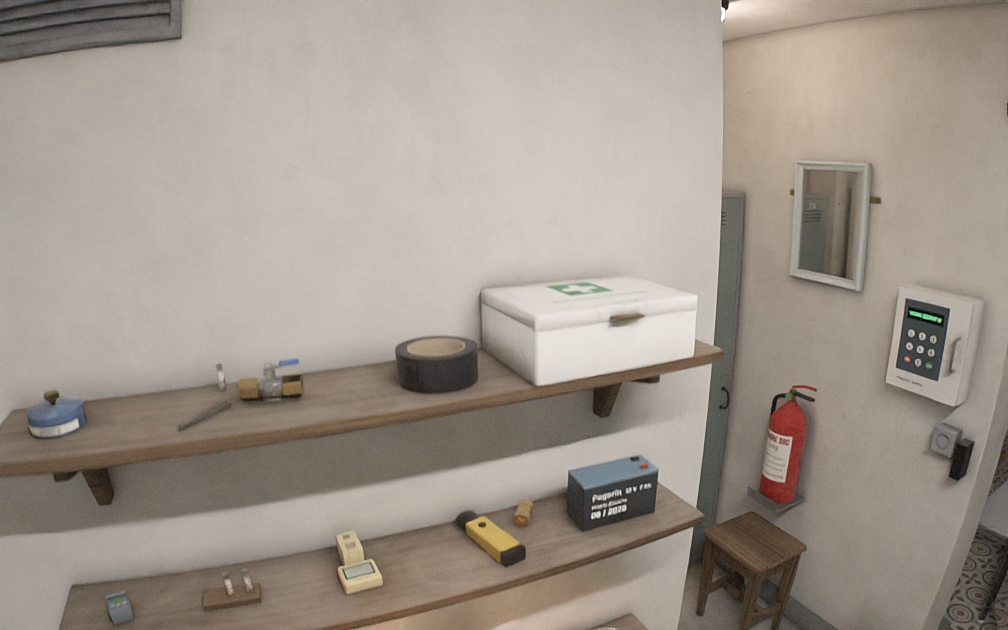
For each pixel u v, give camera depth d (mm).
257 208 793
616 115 995
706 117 1076
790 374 2217
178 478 820
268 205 798
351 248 862
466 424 1007
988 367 1448
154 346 770
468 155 904
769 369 2320
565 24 918
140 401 740
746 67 2203
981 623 1975
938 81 1471
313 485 916
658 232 1085
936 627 1738
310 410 727
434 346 866
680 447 1234
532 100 926
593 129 983
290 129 787
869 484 1888
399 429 958
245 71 741
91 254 706
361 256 871
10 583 719
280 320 841
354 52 797
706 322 1184
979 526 2379
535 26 899
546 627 1201
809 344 2114
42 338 695
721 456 2609
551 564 905
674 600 1361
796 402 2099
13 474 543
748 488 2242
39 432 602
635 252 1073
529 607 1166
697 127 1072
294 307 846
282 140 786
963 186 1464
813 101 1936
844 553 1995
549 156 961
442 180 896
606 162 1007
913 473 1714
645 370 883
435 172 889
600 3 935
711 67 1057
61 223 678
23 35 586
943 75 1450
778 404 2289
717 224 1141
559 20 913
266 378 746
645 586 1300
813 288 2069
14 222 647
